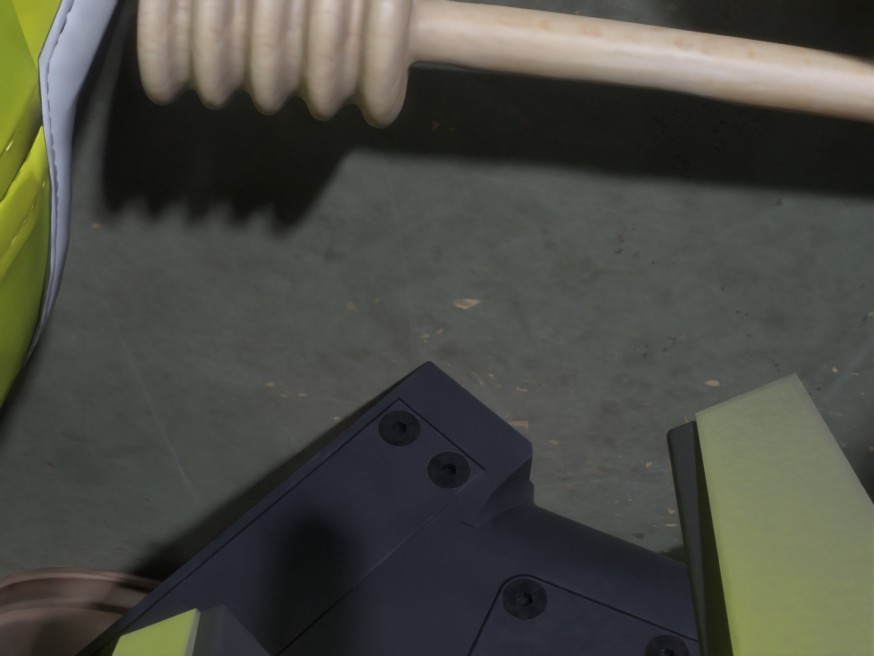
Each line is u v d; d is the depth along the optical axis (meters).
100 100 0.179
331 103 0.145
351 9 0.140
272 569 0.191
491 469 0.201
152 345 0.220
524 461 0.201
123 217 0.197
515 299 0.197
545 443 0.224
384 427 0.204
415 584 0.190
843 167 0.168
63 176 0.153
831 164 0.168
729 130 0.167
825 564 0.068
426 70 0.167
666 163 0.172
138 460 0.249
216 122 0.179
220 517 0.261
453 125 0.173
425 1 0.146
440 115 0.172
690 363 0.203
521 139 0.173
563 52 0.144
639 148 0.171
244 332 0.214
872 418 0.206
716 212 0.178
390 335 0.208
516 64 0.146
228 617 0.091
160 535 0.270
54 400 0.238
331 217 0.190
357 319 0.207
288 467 0.242
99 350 0.224
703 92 0.146
